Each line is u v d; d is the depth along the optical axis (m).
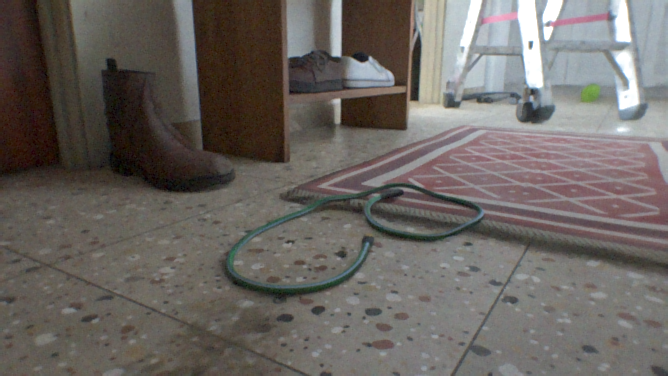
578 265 0.471
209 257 0.484
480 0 1.961
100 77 0.877
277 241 0.529
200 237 0.541
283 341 0.338
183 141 0.794
